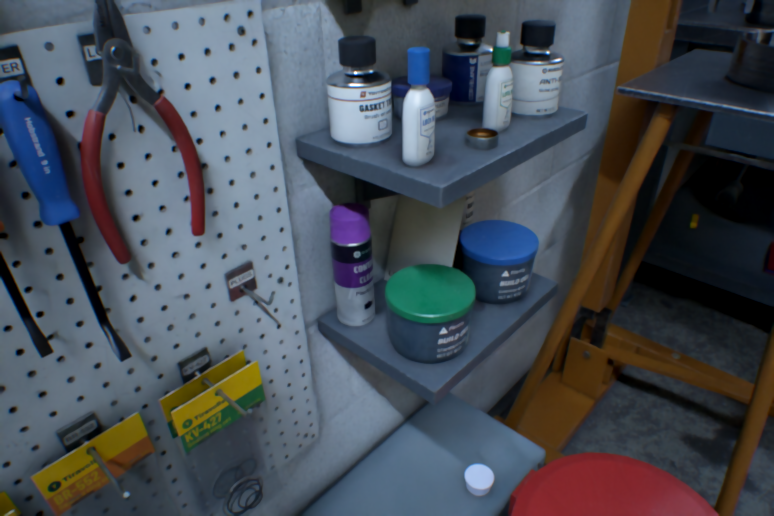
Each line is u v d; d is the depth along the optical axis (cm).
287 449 76.7
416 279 67.3
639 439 130.2
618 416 136.5
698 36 128.3
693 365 145.8
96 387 50.5
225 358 62.1
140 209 47.6
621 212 92.9
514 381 145.3
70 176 42.2
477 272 73.9
